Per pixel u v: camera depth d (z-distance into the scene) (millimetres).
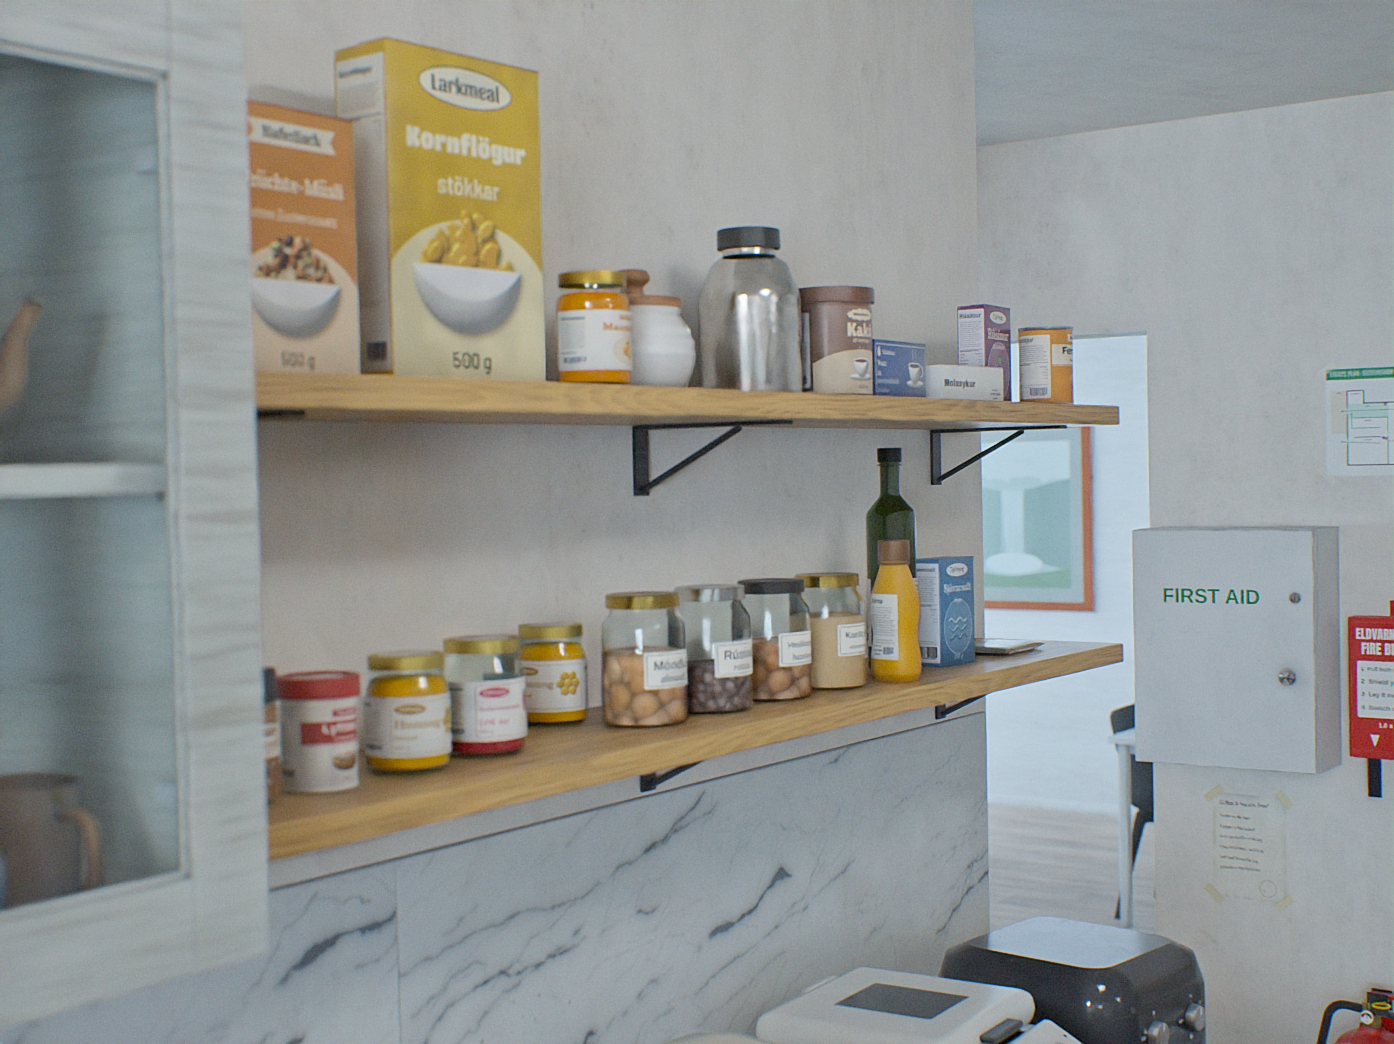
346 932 1695
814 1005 2072
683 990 2112
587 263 1991
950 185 2651
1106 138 3816
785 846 2283
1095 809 9580
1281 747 3492
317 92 1681
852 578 2102
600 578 2008
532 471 1918
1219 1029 3737
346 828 1398
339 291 1511
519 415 1630
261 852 1201
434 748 1558
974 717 2686
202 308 1164
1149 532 3632
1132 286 3794
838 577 2091
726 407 1802
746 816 2215
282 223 1459
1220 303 3686
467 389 1507
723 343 1992
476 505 1850
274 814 1385
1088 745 9604
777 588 1997
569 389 1611
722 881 2175
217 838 1172
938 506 2619
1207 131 3690
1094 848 8734
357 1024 1705
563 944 1942
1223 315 3683
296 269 1471
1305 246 3583
